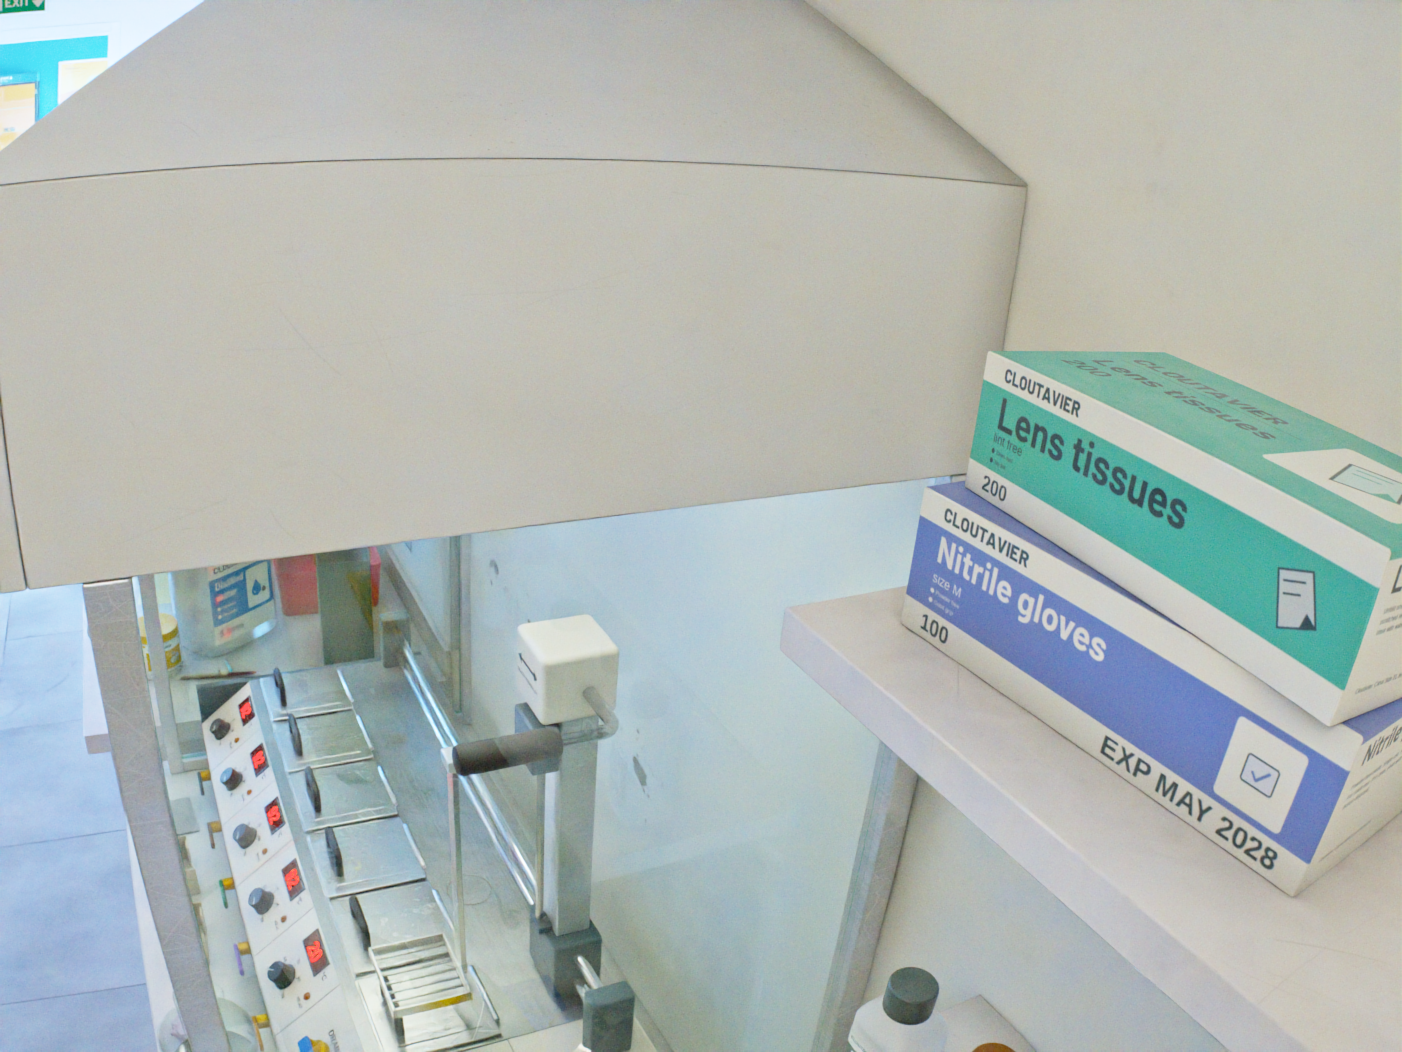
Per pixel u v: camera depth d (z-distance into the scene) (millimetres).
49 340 405
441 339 490
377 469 500
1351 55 412
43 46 10339
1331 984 283
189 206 414
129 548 456
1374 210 420
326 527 499
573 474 549
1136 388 412
